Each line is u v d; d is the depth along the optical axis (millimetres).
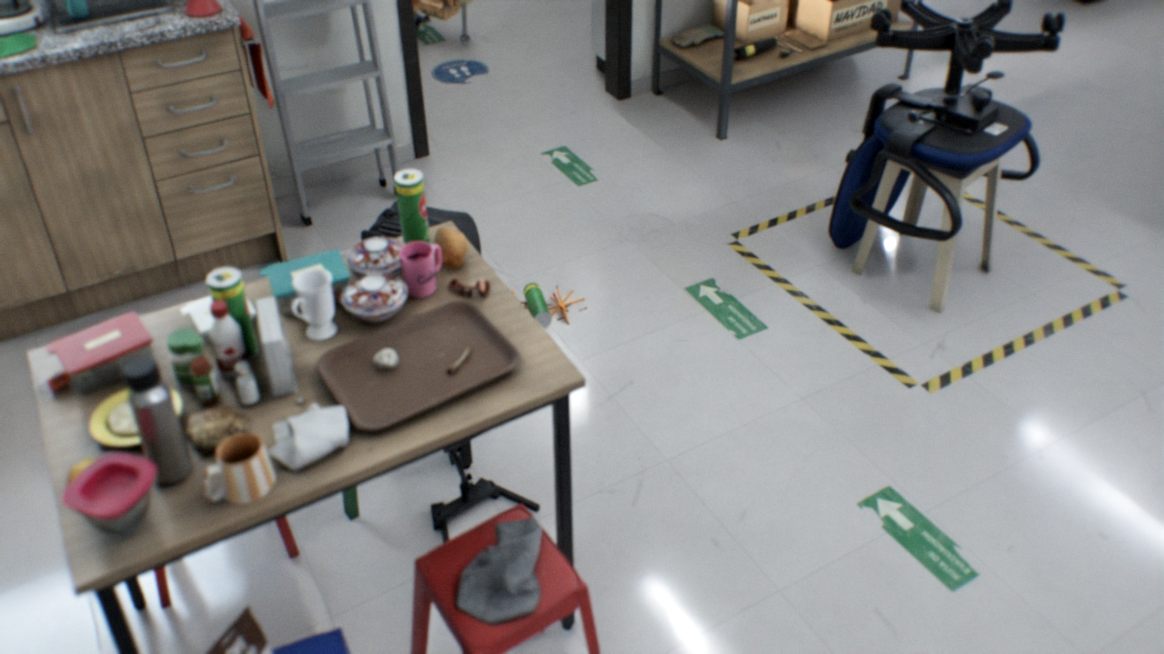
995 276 3673
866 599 2586
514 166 4398
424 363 2134
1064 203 4050
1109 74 4964
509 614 1993
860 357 3333
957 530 2757
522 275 3745
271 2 3767
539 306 3473
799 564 2674
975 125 3271
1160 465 2931
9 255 3289
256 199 3617
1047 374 3250
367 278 2261
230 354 2081
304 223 4032
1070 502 2829
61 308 3523
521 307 2290
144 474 1772
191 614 2597
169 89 3294
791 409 3142
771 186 4213
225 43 3314
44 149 3192
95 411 2013
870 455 2982
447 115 4794
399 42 4182
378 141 4036
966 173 3257
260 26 3696
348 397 2055
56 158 3222
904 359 3321
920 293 3602
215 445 1935
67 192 3287
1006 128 3302
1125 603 2564
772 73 4513
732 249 3851
